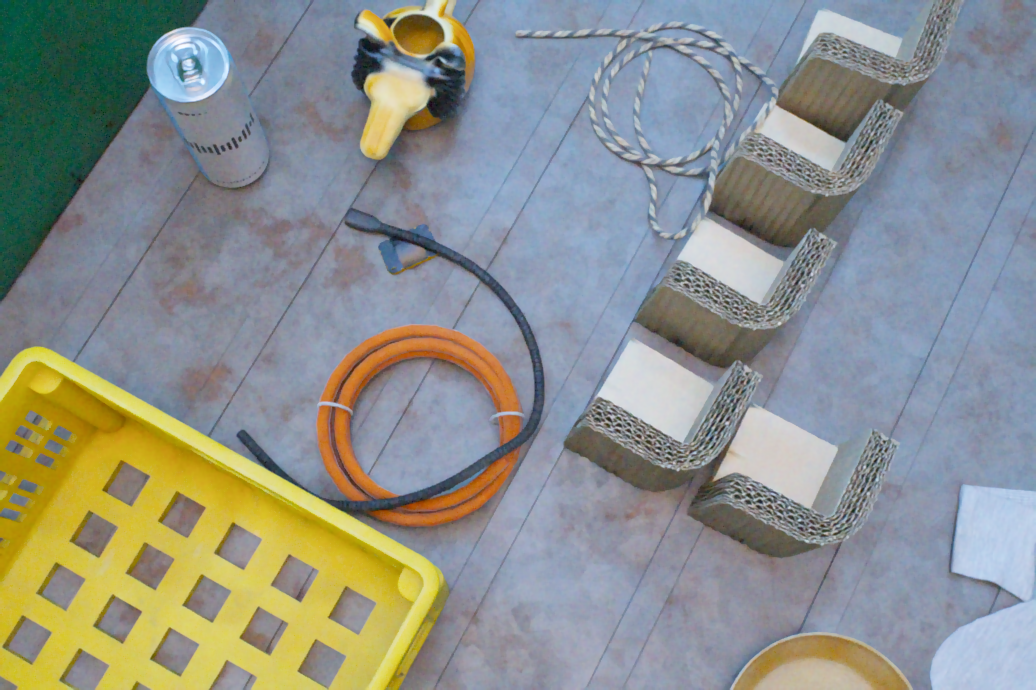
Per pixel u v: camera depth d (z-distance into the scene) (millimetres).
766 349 922
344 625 863
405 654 710
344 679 842
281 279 922
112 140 948
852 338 930
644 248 939
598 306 929
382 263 931
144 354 907
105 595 851
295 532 866
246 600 853
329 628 851
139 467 874
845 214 952
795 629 874
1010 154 973
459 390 909
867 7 1002
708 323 839
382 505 843
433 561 877
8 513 874
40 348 732
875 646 873
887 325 934
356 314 920
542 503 890
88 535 872
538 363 908
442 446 898
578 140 963
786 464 867
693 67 982
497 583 874
